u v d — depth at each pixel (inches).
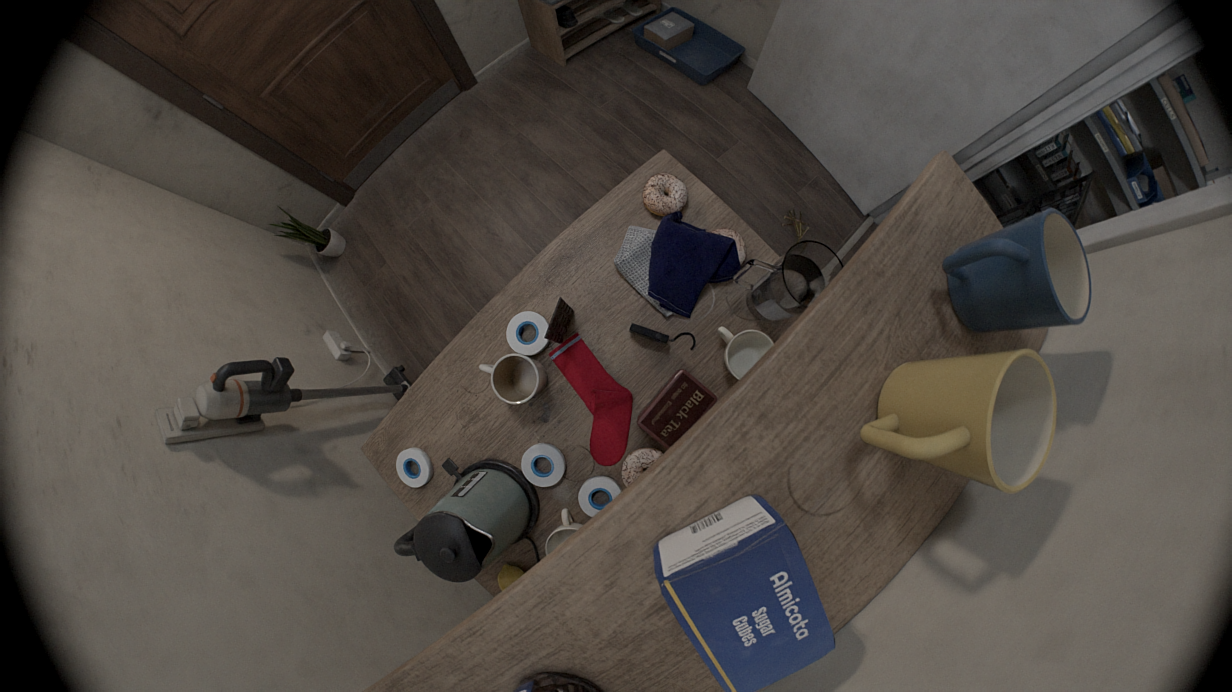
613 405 25.96
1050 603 3.70
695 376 26.38
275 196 45.29
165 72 13.57
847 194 62.31
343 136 48.99
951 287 8.54
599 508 25.24
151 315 17.98
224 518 17.09
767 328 26.51
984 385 5.01
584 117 62.82
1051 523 5.01
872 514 8.54
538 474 25.31
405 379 56.01
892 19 28.12
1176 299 3.24
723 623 6.52
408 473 25.41
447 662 8.35
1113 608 2.18
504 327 26.51
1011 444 5.71
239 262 36.73
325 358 45.54
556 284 26.63
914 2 23.66
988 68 22.32
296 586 19.30
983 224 8.88
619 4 60.76
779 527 6.62
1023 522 5.85
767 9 47.38
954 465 5.80
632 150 62.51
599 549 8.53
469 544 17.48
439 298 61.49
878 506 8.55
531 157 62.48
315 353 43.91
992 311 7.24
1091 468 4.67
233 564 15.34
